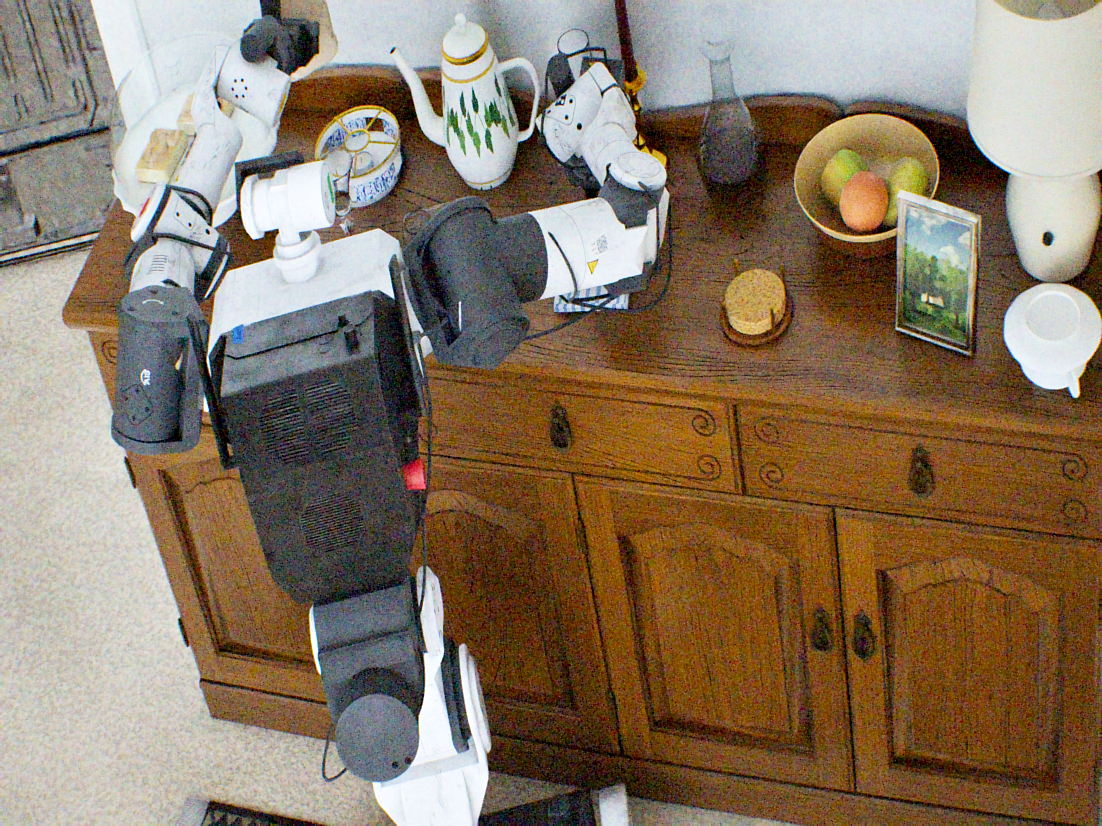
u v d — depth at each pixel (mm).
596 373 3273
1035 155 2984
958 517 3230
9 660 4380
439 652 3080
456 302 2732
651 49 3501
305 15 3406
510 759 3947
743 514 3377
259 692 4088
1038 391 3076
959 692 3456
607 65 3268
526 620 3699
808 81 3436
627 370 3259
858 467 3238
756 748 3701
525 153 3598
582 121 3115
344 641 2832
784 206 3404
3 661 4381
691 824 3837
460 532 3621
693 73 3502
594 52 3543
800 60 3417
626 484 3430
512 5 3540
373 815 3982
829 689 3551
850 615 3431
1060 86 2921
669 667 3650
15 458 4733
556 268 2794
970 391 3102
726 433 3286
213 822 4031
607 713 3775
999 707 3446
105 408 4770
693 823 3838
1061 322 3057
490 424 3443
